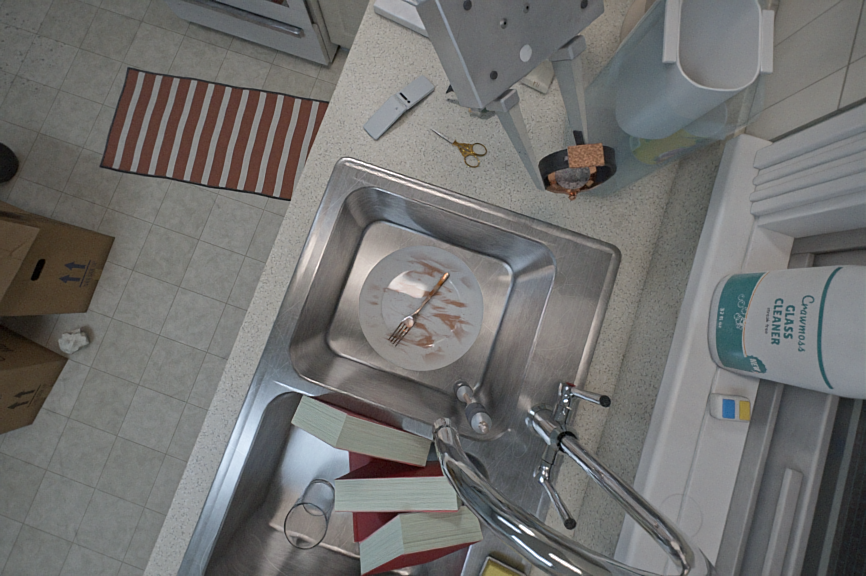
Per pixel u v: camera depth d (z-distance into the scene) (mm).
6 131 1535
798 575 321
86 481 1385
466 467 242
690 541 246
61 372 1428
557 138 574
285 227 560
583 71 586
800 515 329
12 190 1508
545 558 186
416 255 714
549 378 532
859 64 352
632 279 550
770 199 392
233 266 1470
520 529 197
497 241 620
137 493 1379
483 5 236
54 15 1591
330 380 561
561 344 537
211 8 1338
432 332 708
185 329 1444
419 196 562
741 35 355
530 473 518
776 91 440
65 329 1446
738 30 359
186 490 520
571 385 479
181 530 514
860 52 355
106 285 1464
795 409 361
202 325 1446
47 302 1283
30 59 1569
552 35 264
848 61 364
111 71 1562
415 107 580
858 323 269
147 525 1367
